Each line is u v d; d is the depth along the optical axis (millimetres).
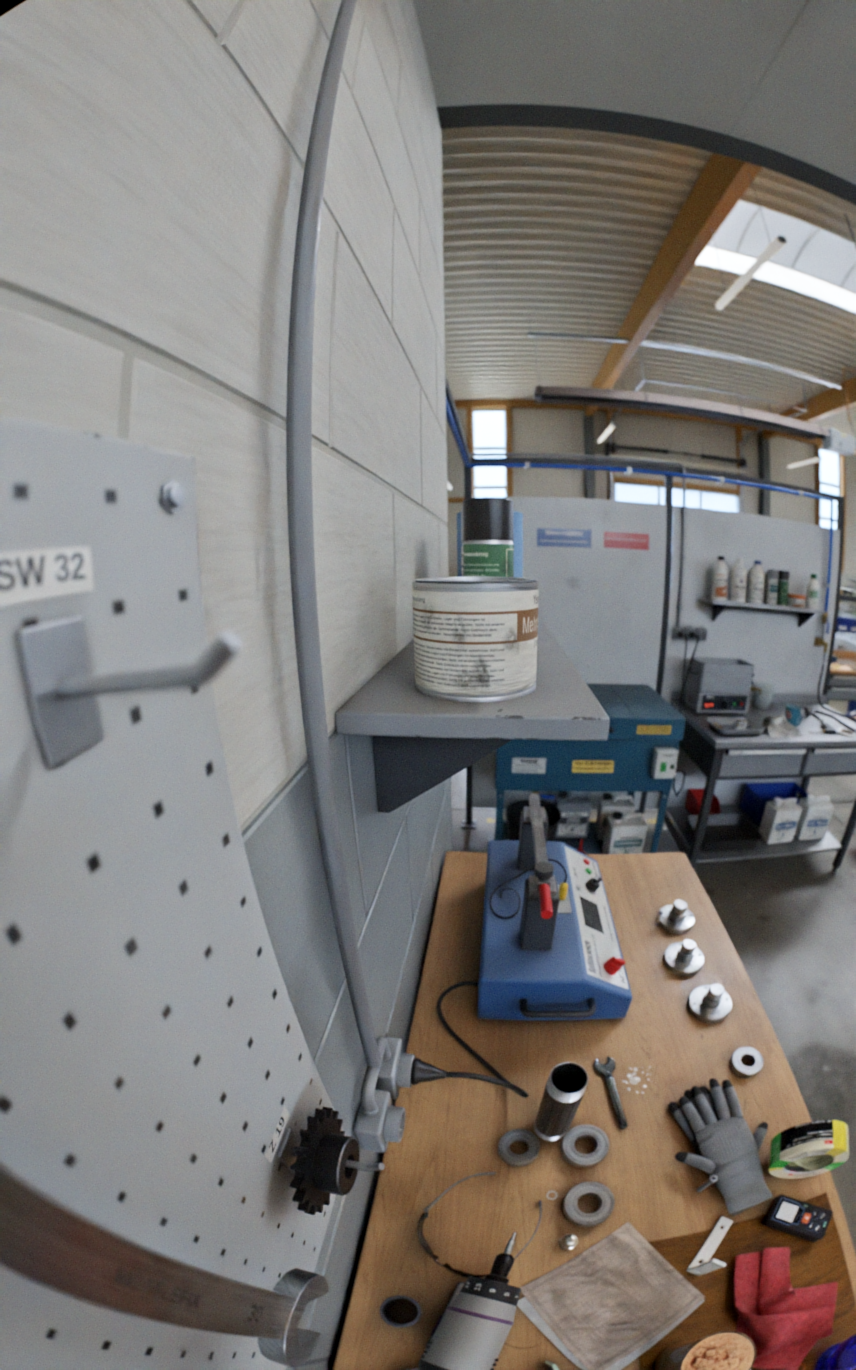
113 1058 106
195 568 175
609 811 2409
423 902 945
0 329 69
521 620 419
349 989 397
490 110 710
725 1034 634
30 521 91
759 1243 246
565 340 7870
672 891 1057
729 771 2003
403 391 630
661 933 922
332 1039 372
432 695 443
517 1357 166
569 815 2470
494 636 411
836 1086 938
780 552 2230
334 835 342
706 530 2264
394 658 621
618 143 2399
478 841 2791
